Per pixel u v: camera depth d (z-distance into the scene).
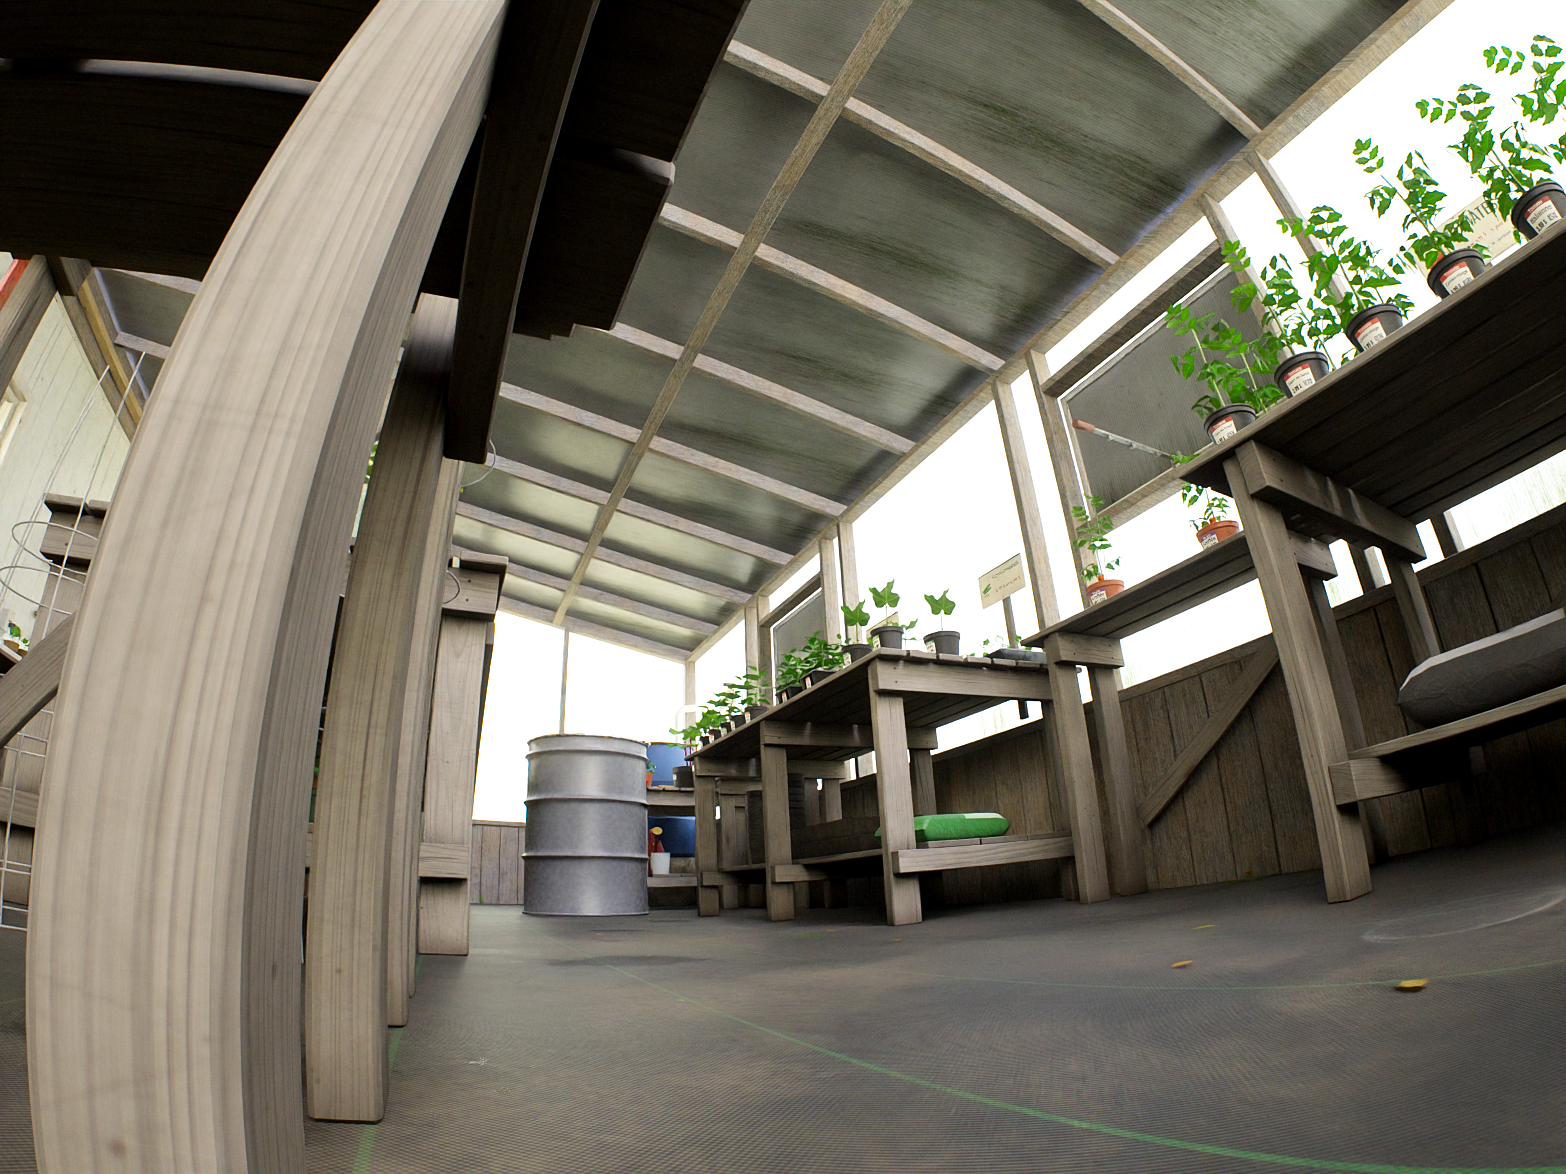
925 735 3.003
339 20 0.251
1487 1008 0.268
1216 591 1.890
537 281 0.428
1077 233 2.451
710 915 3.123
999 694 2.220
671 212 2.562
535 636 6.046
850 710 2.645
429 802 1.224
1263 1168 0.190
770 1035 0.546
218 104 0.271
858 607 2.304
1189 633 2.156
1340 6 1.525
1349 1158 0.176
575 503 4.575
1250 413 1.177
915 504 3.680
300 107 0.287
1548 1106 0.147
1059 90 2.012
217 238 0.348
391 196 0.146
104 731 0.086
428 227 0.194
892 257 2.716
